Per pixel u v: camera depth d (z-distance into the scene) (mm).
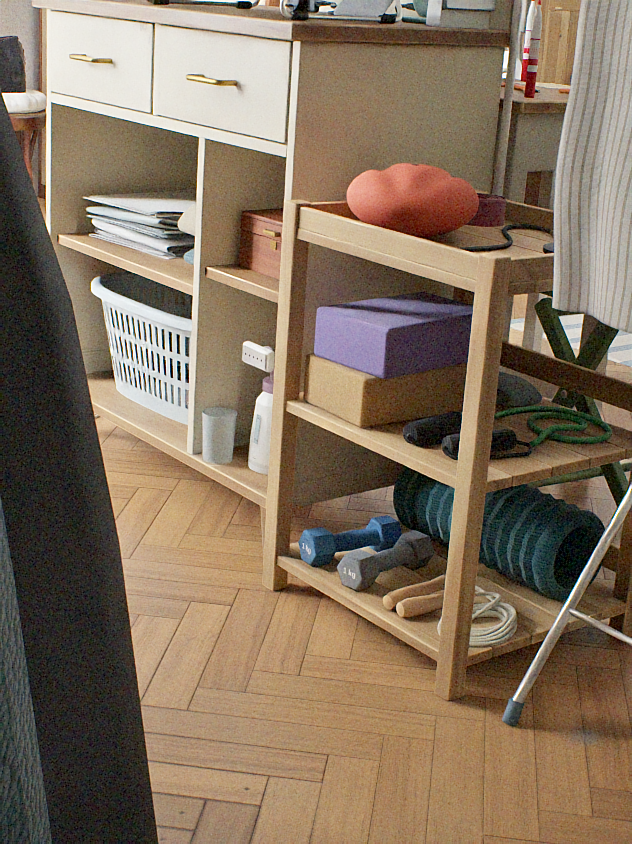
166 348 2520
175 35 2244
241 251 2310
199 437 2397
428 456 1872
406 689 1894
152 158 2780
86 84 2490
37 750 99
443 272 1764
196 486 2578
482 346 1720
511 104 2259
